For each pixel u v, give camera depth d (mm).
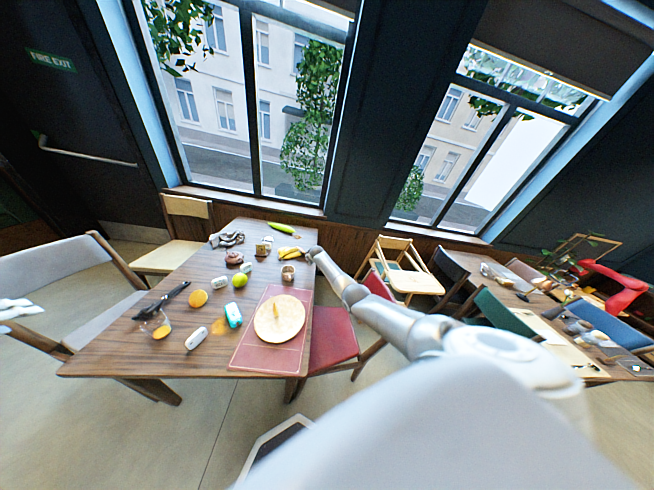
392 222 1757
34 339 650
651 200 1582
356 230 1626
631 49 1010
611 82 1099
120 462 717
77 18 803
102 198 1526
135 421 816
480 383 97
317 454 64
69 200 1453
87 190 1478
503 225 1711
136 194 1519
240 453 801
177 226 1507
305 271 994
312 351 869
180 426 832
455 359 112
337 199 1421
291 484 57
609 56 1024
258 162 1355
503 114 1243
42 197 1307
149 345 537
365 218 1546
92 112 1166
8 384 830
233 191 1487
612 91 1128
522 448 77
